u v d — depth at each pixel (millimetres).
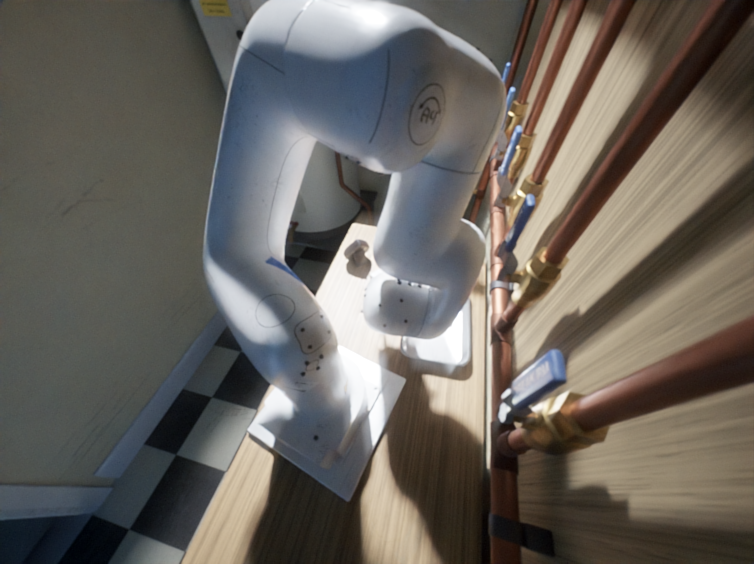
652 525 134
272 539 346
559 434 157
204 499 1001
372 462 397
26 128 664
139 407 1084
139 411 1087
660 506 131
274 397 374
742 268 116
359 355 503
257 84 188
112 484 1032
